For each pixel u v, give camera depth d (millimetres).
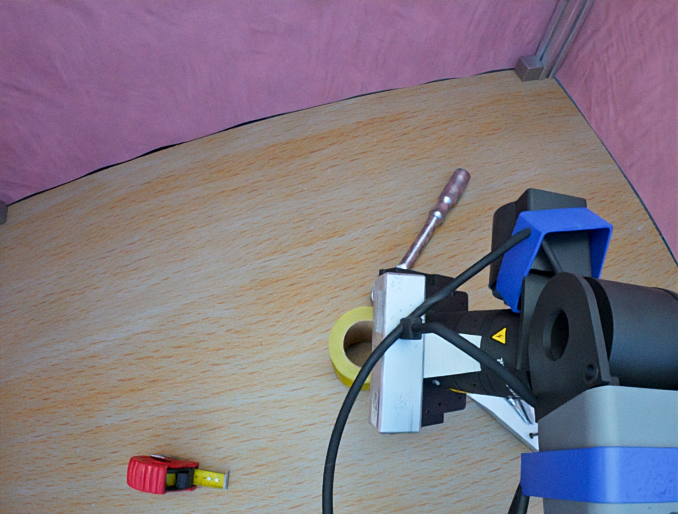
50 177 597
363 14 513
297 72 579
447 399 298
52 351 505
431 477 433
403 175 597
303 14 486
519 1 545
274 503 427
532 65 647
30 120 484
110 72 474
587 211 217
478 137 624
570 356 142
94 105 508
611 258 532
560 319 175
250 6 455
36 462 443
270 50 529
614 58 527
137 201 598
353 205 579
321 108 657
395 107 653
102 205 599
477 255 542
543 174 593
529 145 616
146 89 518
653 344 128
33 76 429
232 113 623
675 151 477
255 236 565
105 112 527
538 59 654
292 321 515
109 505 424
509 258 230
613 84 549
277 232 566
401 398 204
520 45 639
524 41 630
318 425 463
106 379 489
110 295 537
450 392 302
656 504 95
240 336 509
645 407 112
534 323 182
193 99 564
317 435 458
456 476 432
